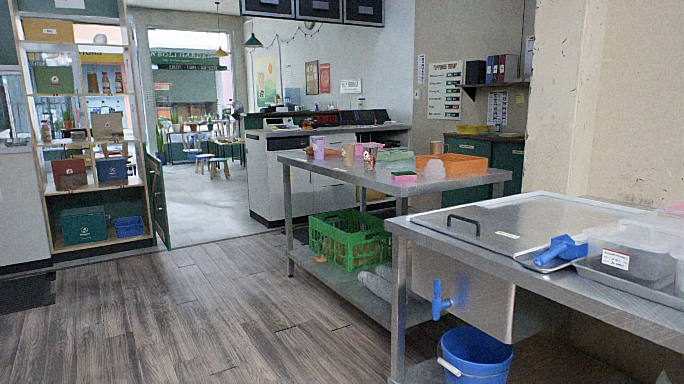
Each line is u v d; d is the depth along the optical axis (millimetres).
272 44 7664
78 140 3412
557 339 1956
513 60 3447
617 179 1743
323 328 2332
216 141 7602
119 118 3614
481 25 3759
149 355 2108
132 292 2803
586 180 1841
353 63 5541
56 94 3103
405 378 1642
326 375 1937
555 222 1453
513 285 1160
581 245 1090
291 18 4298
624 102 1684
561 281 993
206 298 2704
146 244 3650
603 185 1793
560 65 1740
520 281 1057
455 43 4039
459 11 3948
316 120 4575
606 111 1746
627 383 1597
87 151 7851
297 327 2346
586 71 1696
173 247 3649
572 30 1681
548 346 1836
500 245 1190
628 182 1708
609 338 1852
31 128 3064
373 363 2020
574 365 1705
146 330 2337
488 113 3812
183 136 7896
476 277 1262
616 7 1666
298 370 1975
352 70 5581
